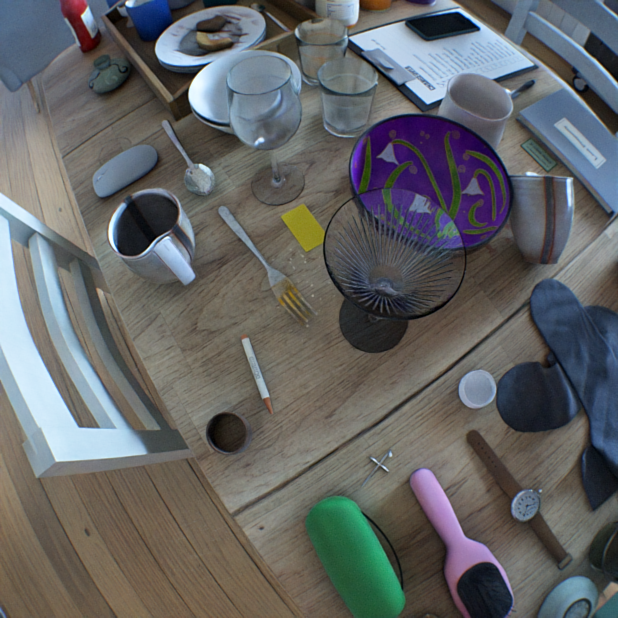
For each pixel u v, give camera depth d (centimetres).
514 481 40.1
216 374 45.9
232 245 50.9
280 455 42.9
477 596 34.6
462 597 34.8
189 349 47.0
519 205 43.1
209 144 56.5
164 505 109.4
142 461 46.2
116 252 39.4
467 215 49.6
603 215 50.8
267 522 40.6
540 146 54.9
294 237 50.9
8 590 96.1
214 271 49.9
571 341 44.8
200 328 47.7
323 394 44.8
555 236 41.8
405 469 41.8
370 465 42.2
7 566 99.7
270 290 48.8
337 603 37.2
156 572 102.2
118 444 40.2
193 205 53.1
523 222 43.3
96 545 104.7
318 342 46.7
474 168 49.5
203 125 57.8
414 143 51.2
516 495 39.3
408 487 41.2
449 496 40.6
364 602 34.1
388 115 57.0
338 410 44.2
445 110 49.6
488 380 43.8
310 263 49.7
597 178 50.9
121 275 50.4
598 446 39.8
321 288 48.7
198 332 47.6
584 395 42.6
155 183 54.8
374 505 40.8
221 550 104.9
